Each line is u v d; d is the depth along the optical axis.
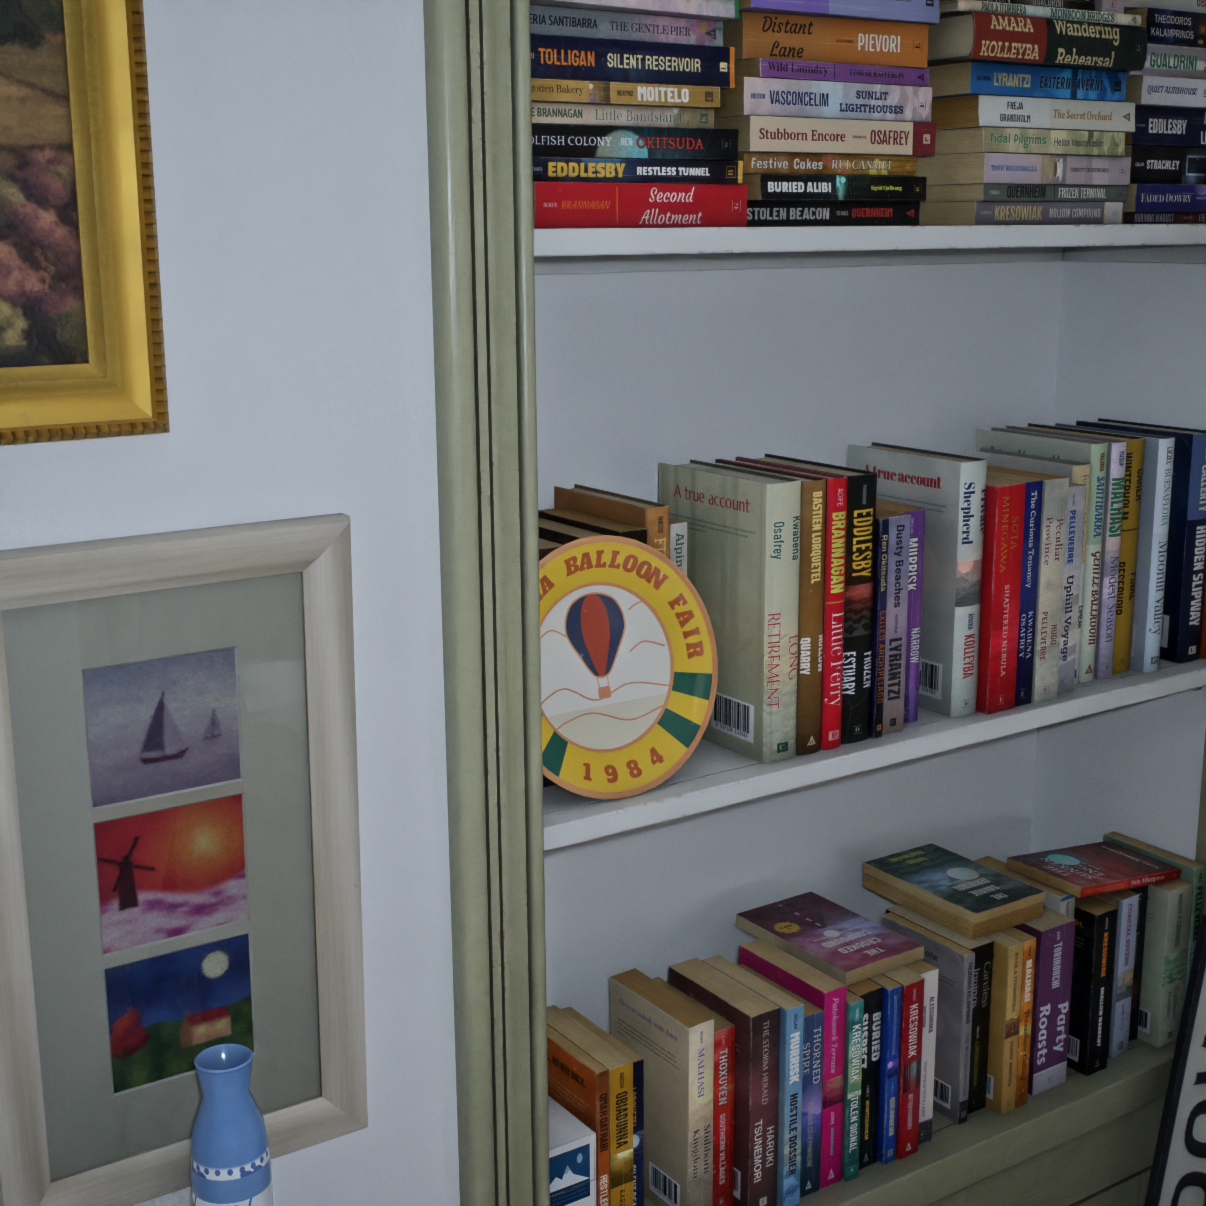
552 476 1.635
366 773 1.235
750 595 1.498
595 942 1.776
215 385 1.113
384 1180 1.313
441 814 1.279
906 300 1.858
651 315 1.666
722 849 1.855
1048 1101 1.817
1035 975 1.801
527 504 1.256
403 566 1.220
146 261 1.045
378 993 1.277
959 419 1.940
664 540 1.481
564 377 1.621
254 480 1.142
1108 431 1.837
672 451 1.712
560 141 1.269
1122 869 1.900
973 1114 1.792
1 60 0.986
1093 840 2.069
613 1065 1.471
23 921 1.085
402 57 1.145
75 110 1.011
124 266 1.044
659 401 1.691
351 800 1.199
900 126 1.451
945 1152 1.719
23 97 0.997
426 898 1.286
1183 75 1.651
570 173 1.275
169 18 1.051
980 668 1.661
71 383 1.036
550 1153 1.420
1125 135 1.642
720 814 1.843
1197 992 1.855
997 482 1.635
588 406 1.643
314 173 1.125
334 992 1.229
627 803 1.414
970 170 1.527
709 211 1.355
